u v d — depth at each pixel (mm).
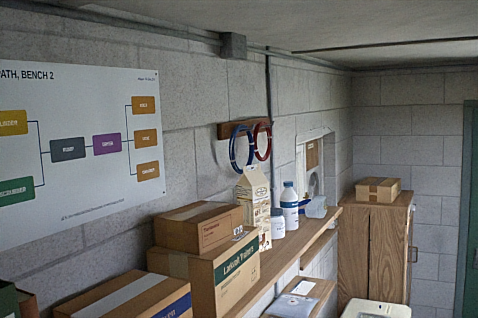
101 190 819
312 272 2129
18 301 476
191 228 861
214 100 1207
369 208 2459
